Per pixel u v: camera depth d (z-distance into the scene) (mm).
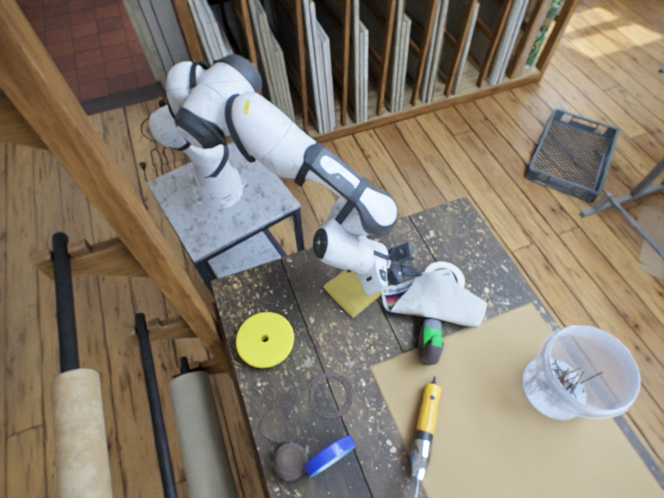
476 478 956
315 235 976
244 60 879
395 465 971
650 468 965
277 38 2557
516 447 988
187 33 1850
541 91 2966
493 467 967
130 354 2010
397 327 1143
